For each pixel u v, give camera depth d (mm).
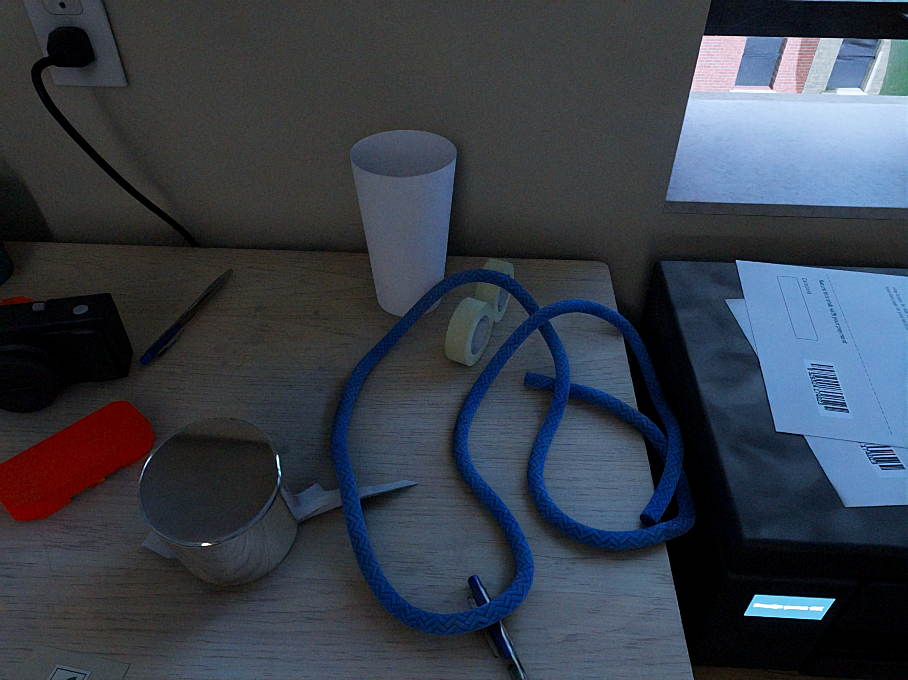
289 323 635
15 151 696
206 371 586
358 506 455
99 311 543
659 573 442
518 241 730
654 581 438
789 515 427
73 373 566
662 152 656
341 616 420
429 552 454
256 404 556
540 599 429
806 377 520
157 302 659
